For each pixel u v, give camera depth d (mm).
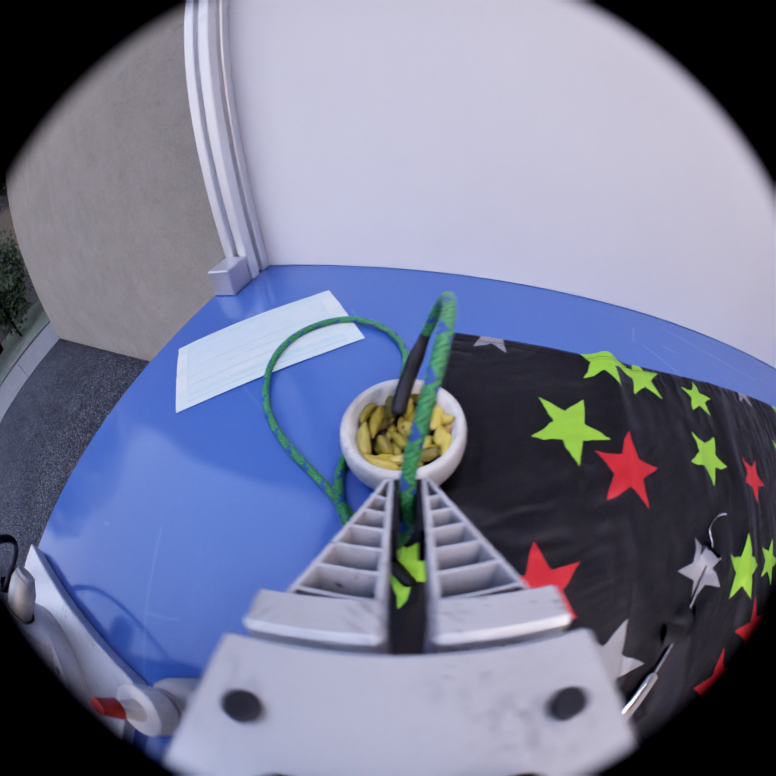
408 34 158
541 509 166
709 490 145
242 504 182
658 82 95
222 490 188
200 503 181
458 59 172
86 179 753
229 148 275
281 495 186
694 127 108
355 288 343
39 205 887
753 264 163
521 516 165
